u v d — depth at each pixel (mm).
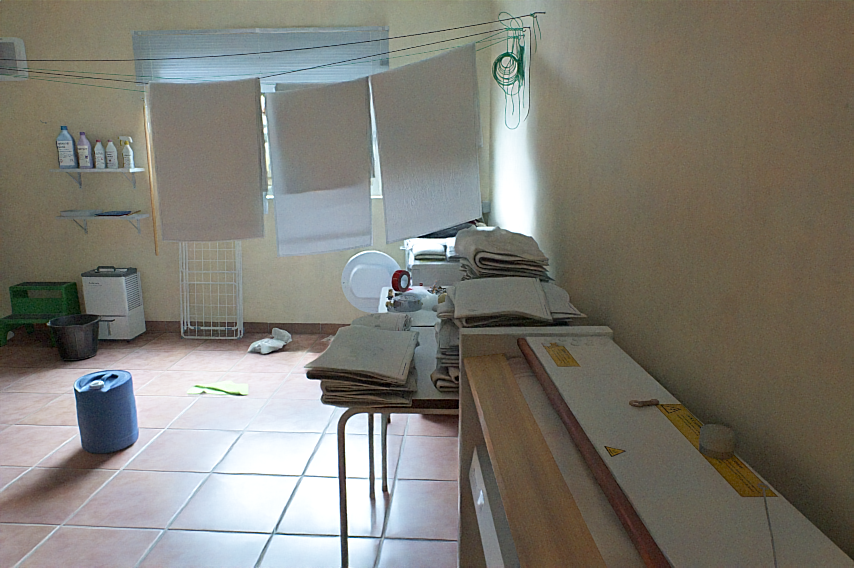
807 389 949
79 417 2911
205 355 4349
